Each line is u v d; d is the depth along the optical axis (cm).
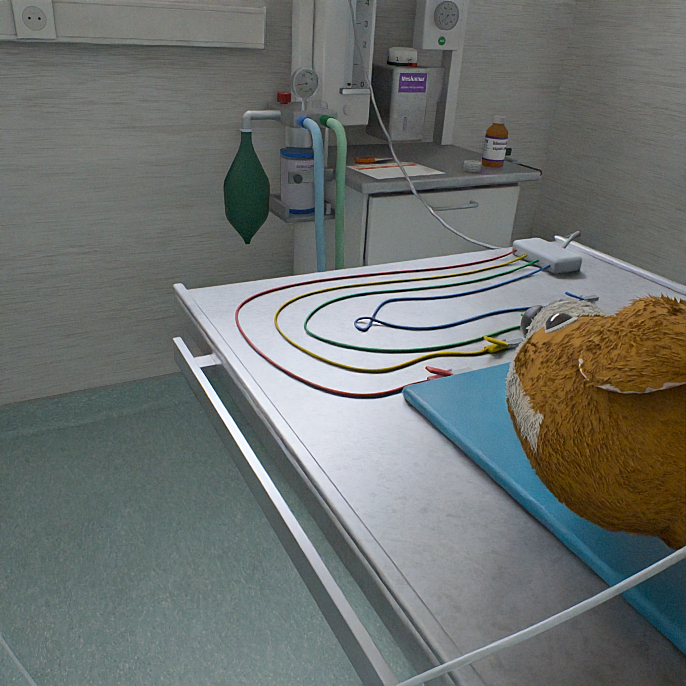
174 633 135.1
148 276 192.1
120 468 182.0
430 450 49.2
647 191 208.6
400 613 35.9
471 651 33.7
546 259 86.3
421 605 35.1
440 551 39.9
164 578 147.9
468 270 85.6
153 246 189.0
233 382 58.0
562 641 34.5
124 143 173.5
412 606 35.0
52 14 149.2
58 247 176.9
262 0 174.4
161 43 163.1
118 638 133.3
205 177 187.5
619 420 32.2
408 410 54.1
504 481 45.0
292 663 130.3
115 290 189.3
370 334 66.7
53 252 176.8
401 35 197.0
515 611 36.1
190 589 145.5
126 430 198.4
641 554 38.9
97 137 169.8
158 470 182.1
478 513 43.2
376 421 52.4
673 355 29.7
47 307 182.3
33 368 187.8
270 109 162.1
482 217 175.6
